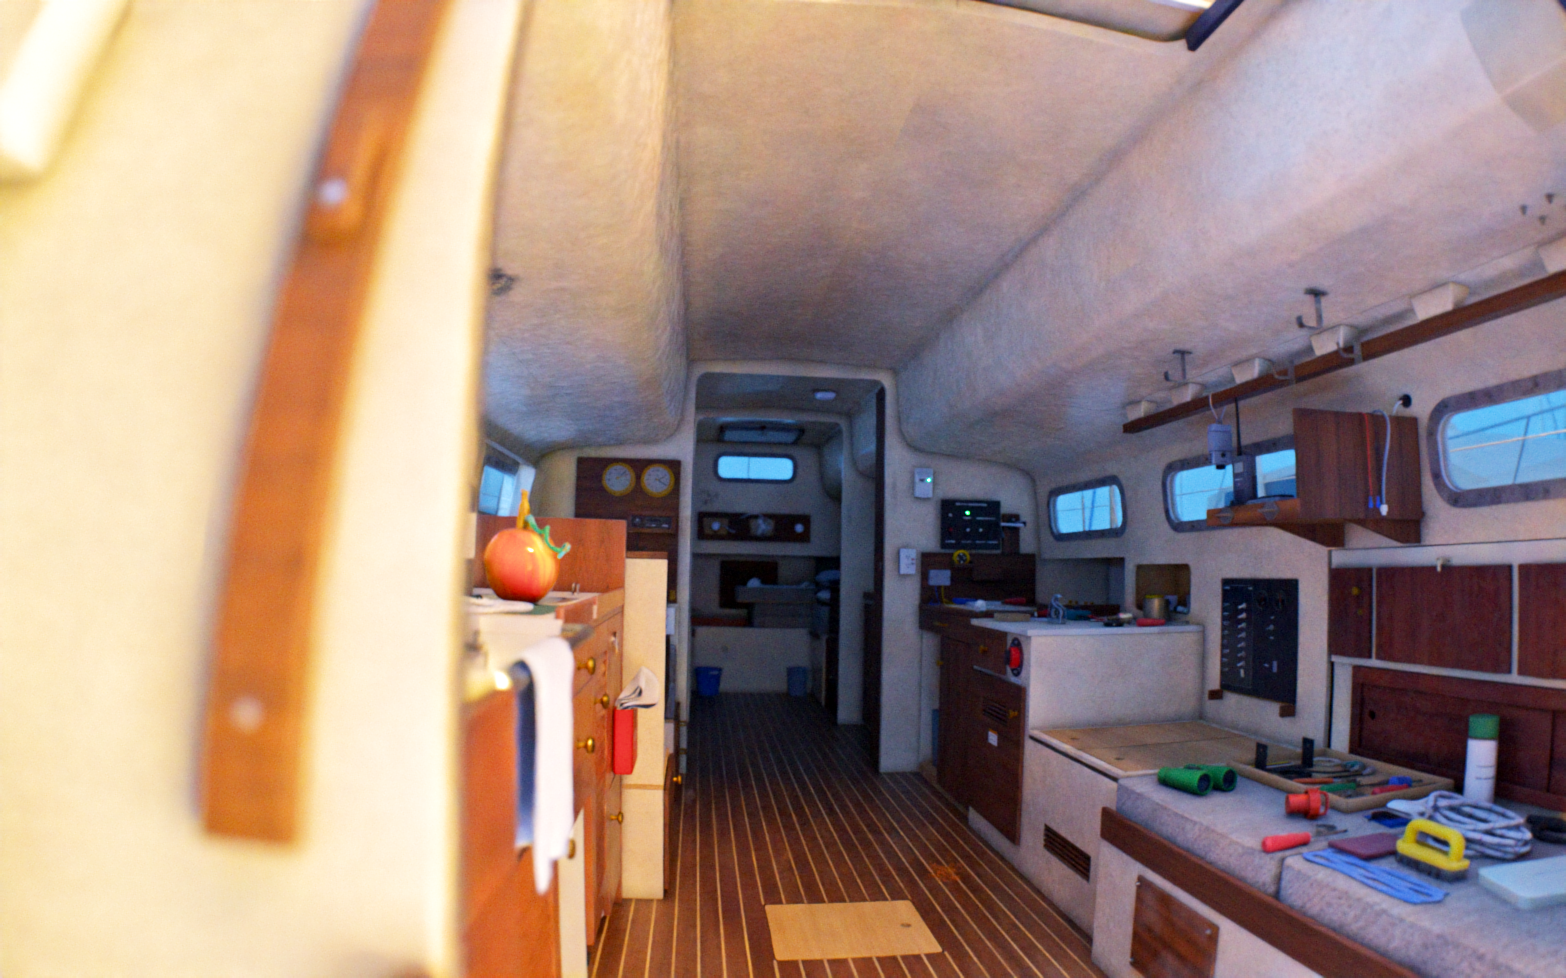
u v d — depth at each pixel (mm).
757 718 5469
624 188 1365
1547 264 1140
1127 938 1767
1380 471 1747
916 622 4139
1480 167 994
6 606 289
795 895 2428
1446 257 1286
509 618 1292
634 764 2191
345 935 274
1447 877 1109
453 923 297
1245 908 1351
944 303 3155
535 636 1285
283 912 273
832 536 6909
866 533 5474
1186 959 1503
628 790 2380
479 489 3071
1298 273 1496
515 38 433
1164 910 1616
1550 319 1344
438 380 347
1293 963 1196
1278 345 1919
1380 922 1045
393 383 345
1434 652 1699
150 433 323
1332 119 1168
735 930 2153
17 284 336
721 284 3008
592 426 3488
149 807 276
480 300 381
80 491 311
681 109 1769
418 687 308
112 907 260
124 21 394
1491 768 1433
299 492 310
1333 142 1180
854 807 3420
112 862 266
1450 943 902
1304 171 1266
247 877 275
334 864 282
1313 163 1239
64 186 356
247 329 344
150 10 398
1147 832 1743
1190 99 1560
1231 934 1384
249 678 285
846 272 2917
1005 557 4201
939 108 1798
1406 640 1796
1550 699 1353
